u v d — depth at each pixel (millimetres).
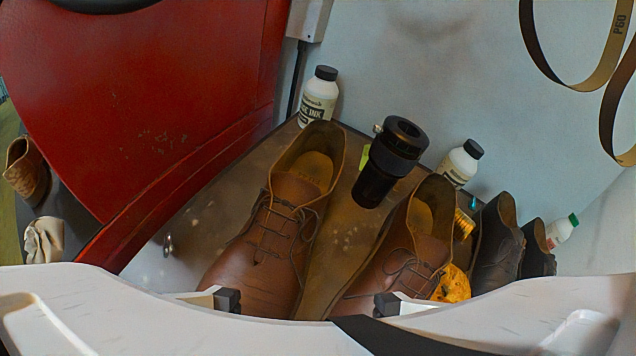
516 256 195
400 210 230
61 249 102
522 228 287
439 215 245
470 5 200
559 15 113
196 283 161
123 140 158
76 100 85
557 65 165
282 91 469
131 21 100
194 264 174
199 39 191
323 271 210
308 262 205
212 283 139
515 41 193
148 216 238
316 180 259
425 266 153
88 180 124
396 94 361
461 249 275
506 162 322
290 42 379
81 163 111
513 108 259
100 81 103
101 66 97
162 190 253
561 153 235
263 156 307
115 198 169
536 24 152
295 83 408
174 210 297
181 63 188
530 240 248
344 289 195
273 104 466
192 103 241
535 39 122
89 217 153
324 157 288
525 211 350
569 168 234
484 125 309
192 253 180
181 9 142
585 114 164
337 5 295
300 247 168
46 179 131
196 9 159
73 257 111
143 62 140
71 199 150
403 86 345
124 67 122
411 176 368
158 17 124
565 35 126
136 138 176
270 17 280
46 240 83
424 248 162
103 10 55
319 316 174
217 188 246
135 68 135
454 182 307
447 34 250
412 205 269
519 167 309
